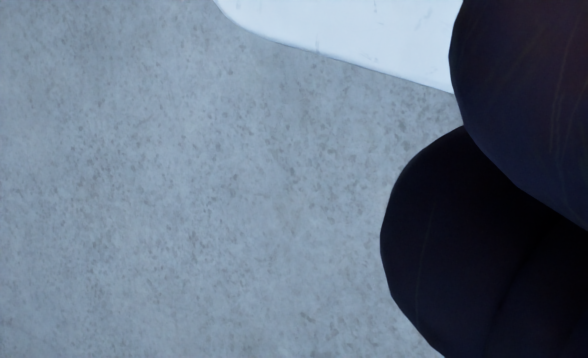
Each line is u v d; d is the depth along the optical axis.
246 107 1.006
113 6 1.079
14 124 1.186
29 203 1.192
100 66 1.101
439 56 0.612
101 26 1.092
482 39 0.065
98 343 1.165
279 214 1.004
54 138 1.155
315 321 1.000
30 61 1.157
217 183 1.040
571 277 0.075
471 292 0.077
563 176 0.064
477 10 0.066
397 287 0.082
